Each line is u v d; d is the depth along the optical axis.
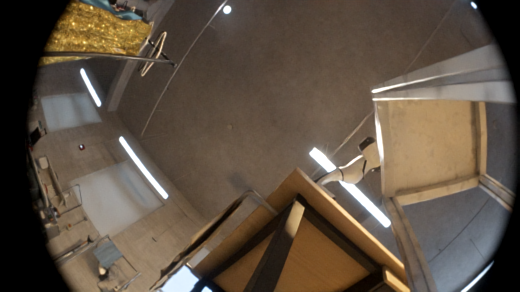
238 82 4.189
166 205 4.447
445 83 0.178
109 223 3.087
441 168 0.618
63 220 2.246
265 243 0.819
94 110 4.630
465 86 0.130
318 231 0.753
